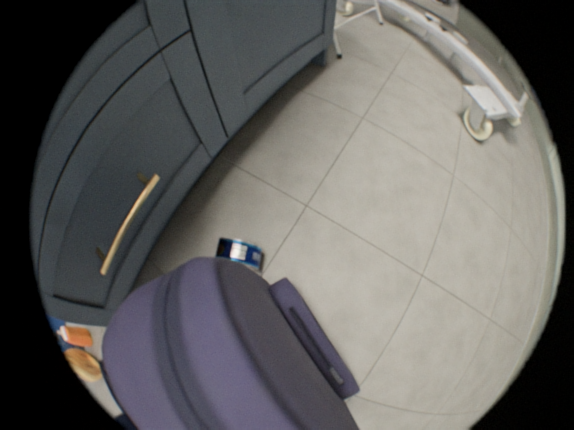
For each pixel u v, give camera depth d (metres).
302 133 0.584
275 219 0.514
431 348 0.419
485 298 0.447
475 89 0.497
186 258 0.486
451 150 0.583
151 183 0.269
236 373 0.088
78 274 0.213
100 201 0.229
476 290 0.456
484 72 0.494
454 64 0.779
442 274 0.474
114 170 0.234
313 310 0.456
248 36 0.306
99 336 0.402
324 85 0.646
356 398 0.390
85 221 0.210
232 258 0.403
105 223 0.254
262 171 0.549
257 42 0.337
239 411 0.076
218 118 0.381
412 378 0.398
